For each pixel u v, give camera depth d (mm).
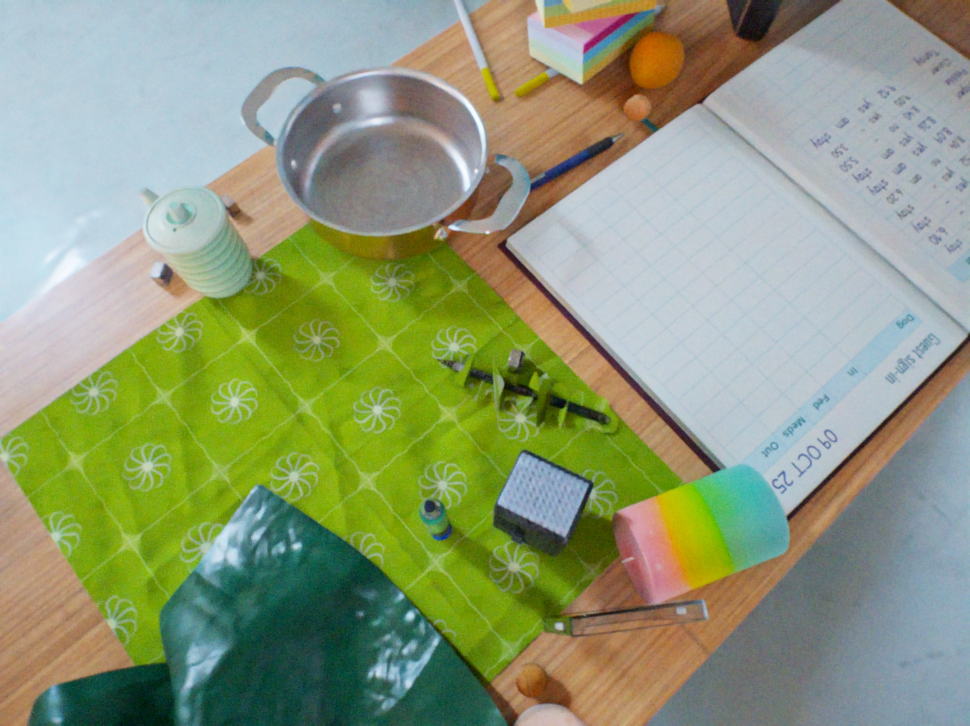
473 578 487
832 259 569
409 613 471
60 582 485
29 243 1668
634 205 587
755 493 444
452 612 478
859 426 516
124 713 426
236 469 514
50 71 1868
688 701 1307
